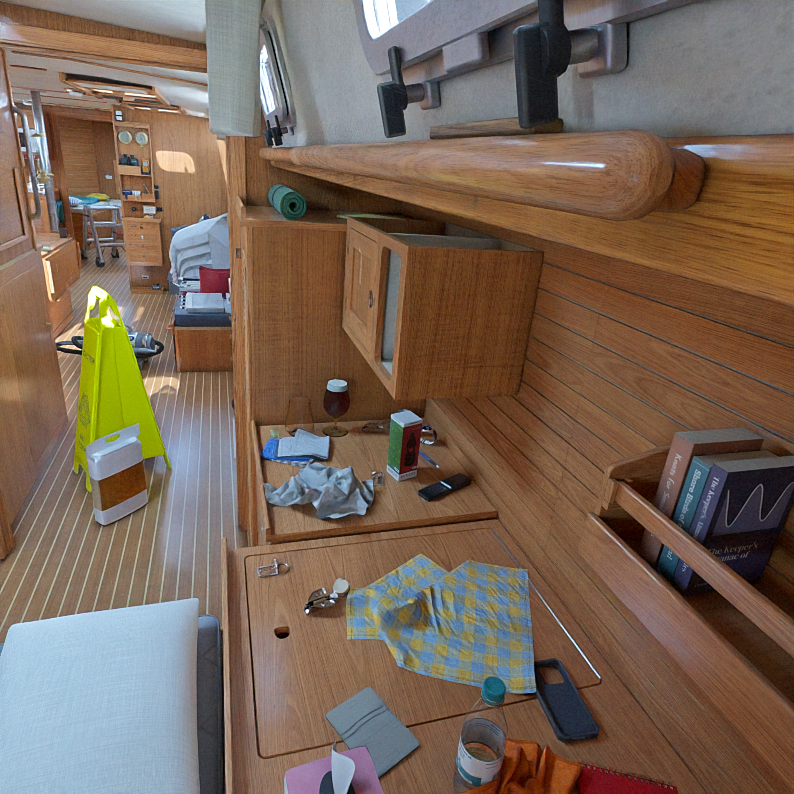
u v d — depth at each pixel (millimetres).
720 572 595
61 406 3270
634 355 982
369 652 1055
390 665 1032
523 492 1370
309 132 1139
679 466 705
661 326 919
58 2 1521
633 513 720
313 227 1656
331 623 1114
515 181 268
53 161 7285
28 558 2265
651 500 792
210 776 984
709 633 586
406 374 1258
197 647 1236
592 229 289
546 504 1274
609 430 1054
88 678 985
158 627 1124
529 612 1185
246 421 2240
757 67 200
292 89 1189
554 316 1214
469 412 1656
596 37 254
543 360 1262
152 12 1468
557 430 1219
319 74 894
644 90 253
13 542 2306
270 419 1860
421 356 1251
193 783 895
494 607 1190
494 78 377
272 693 958
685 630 617
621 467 749
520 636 1121
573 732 933
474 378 1314
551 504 1253
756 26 196
